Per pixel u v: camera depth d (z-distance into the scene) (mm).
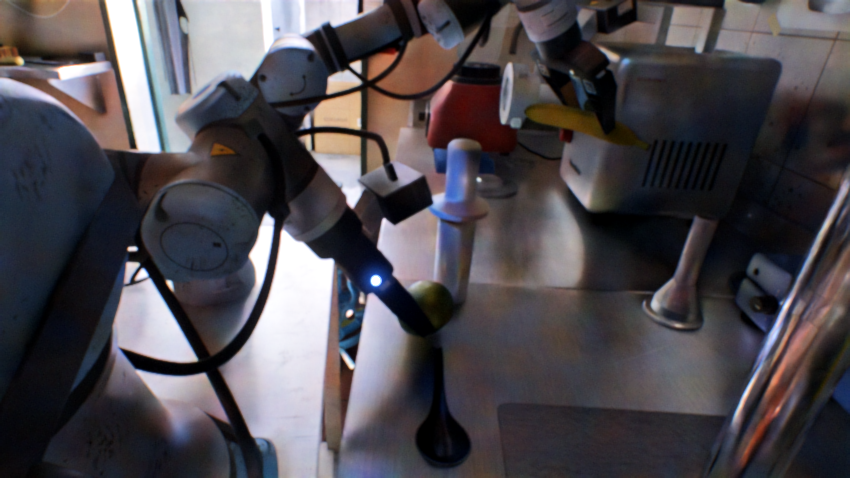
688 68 704
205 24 2751
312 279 800
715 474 191
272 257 302
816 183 726
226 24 2749
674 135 748
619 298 621
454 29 525
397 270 655
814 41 744
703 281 674
